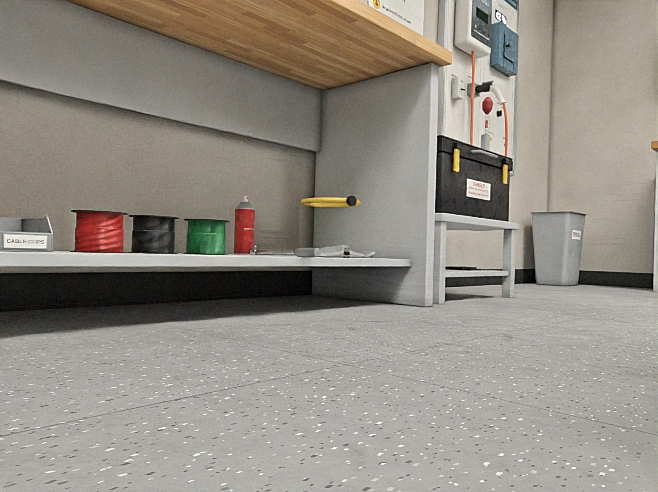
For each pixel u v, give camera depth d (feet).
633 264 12.195
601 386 2.545
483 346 3.558
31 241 3.652
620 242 12.388
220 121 6.109
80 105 5.143
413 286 6.203
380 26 5.220
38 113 4.877
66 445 1.604
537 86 12.962
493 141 11.141
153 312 4.896
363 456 1.574
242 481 1.383
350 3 4.886
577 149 13.093
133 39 5.349
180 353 3.028
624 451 1.693
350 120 6.946
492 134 11.104
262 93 6.552
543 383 2.563
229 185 6.410
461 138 10.189
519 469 1.517
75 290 5.118
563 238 11.730
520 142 12.324
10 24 4.566
